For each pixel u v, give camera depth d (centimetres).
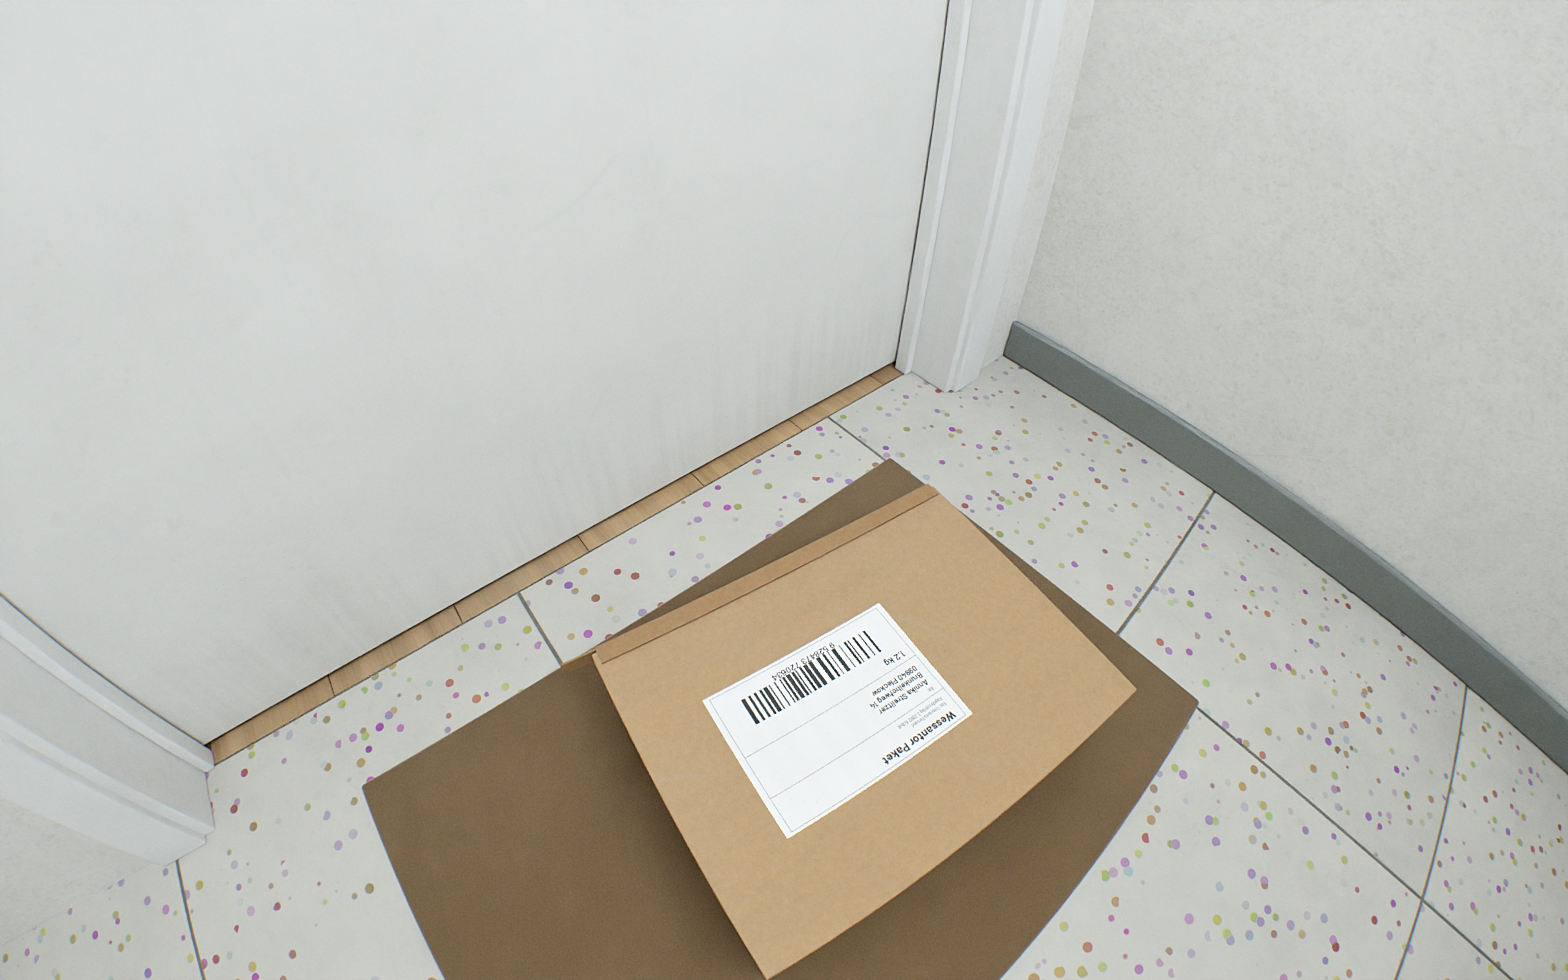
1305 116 40.3
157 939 28.0
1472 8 24.3
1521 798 32.5
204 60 20.2
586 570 56.9
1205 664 48.7
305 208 28.1
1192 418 64.3
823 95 47.4
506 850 37.5
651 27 35.1
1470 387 36.9
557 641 51.4
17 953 22.5
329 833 37.3
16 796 20.9
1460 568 42.0
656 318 50.4
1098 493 64.4
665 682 37.7
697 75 39.4
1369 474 48.4
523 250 39.1
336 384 35.0
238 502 33.8
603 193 40.6
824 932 27.1
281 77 23.4
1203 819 38.6
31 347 20.2
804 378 68.9
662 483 63.1
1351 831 35.4
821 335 66.5
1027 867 36.9
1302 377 51.3
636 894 36.0
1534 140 24.8
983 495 64.2
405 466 41.9
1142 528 60.7
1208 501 63.5
